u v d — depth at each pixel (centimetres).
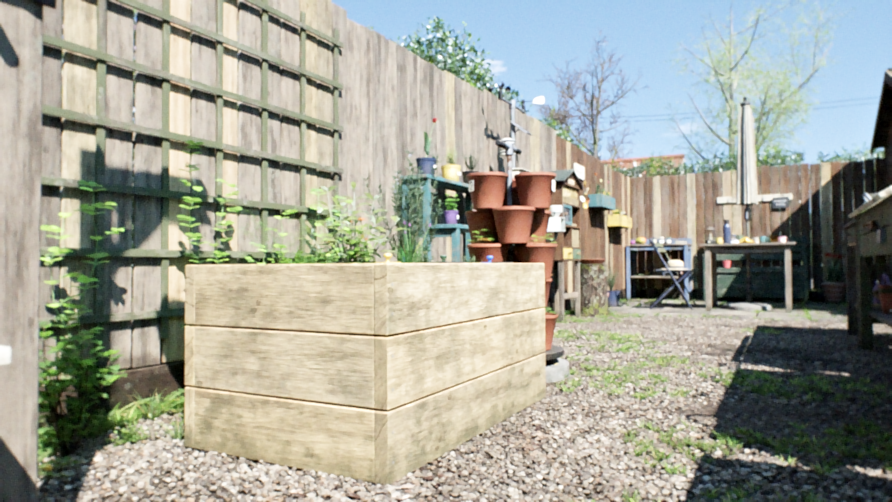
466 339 182.6
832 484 145.2
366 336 149.9
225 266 172.1
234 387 169.4
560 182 559.0
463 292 181.4
